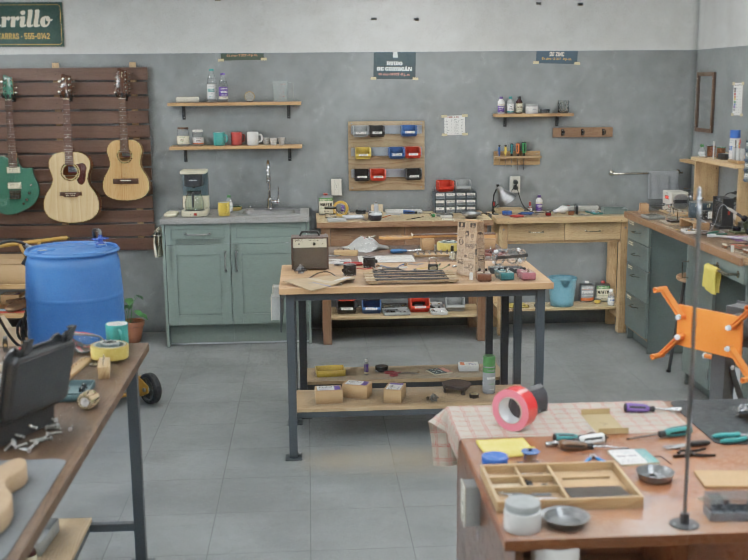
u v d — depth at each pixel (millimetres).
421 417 5733
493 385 5504
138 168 7356
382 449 5239
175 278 7230
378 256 5792
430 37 7496
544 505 2565
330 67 7490
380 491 4701
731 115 7037
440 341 7408
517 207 7745
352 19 7438
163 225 7158
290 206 7653
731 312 4306
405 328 7808
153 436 5461
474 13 7485
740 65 6877
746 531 2446
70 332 2856
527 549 2417
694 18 7592
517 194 7745
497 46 7538
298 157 7592
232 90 7476
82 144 7440
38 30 7304
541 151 7698
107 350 3597
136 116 7428
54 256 5586
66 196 7340
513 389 3138
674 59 7638
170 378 6535
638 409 3304
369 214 7200
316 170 7617
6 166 7320
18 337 6112
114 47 7369
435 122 7610
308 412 5289
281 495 4665
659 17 7575
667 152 7760
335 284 4964
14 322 7492
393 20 7458
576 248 7848
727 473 2784
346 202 7674
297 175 7615
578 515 2516
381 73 7520
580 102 7651
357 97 7541
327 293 4937
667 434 3082
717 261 5721
